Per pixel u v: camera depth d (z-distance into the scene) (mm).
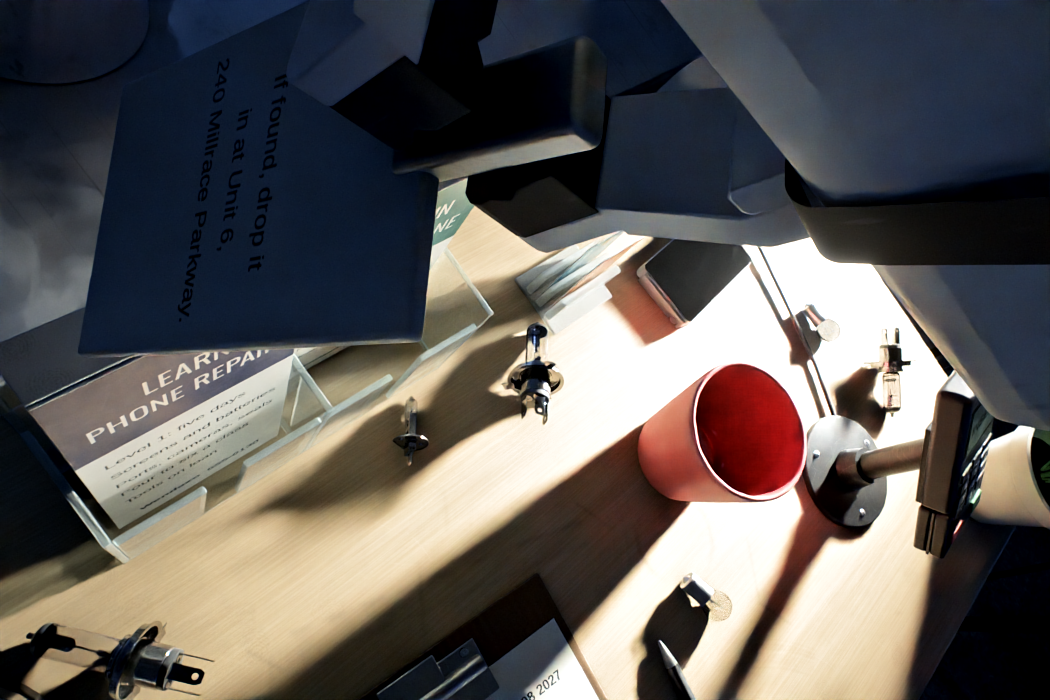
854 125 58
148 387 262
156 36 513
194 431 338
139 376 249
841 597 632
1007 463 689
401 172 92
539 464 533
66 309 437
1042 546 2360
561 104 78
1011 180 62
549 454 540
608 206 92
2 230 434
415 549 473
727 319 667
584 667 500
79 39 457
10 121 453
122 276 130
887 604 655
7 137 450
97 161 470
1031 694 2125
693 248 653
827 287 747
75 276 444
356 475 470
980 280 78
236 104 117
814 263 749
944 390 522
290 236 103
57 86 472
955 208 64
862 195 67
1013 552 2280
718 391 564
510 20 675
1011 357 94
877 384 739
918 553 694
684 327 639
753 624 580
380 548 463
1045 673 2182
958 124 57
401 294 89
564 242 102
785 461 536
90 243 454
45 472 393
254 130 113
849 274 770
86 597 386
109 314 130
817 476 652
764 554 607
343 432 474
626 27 747
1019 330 87
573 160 91
